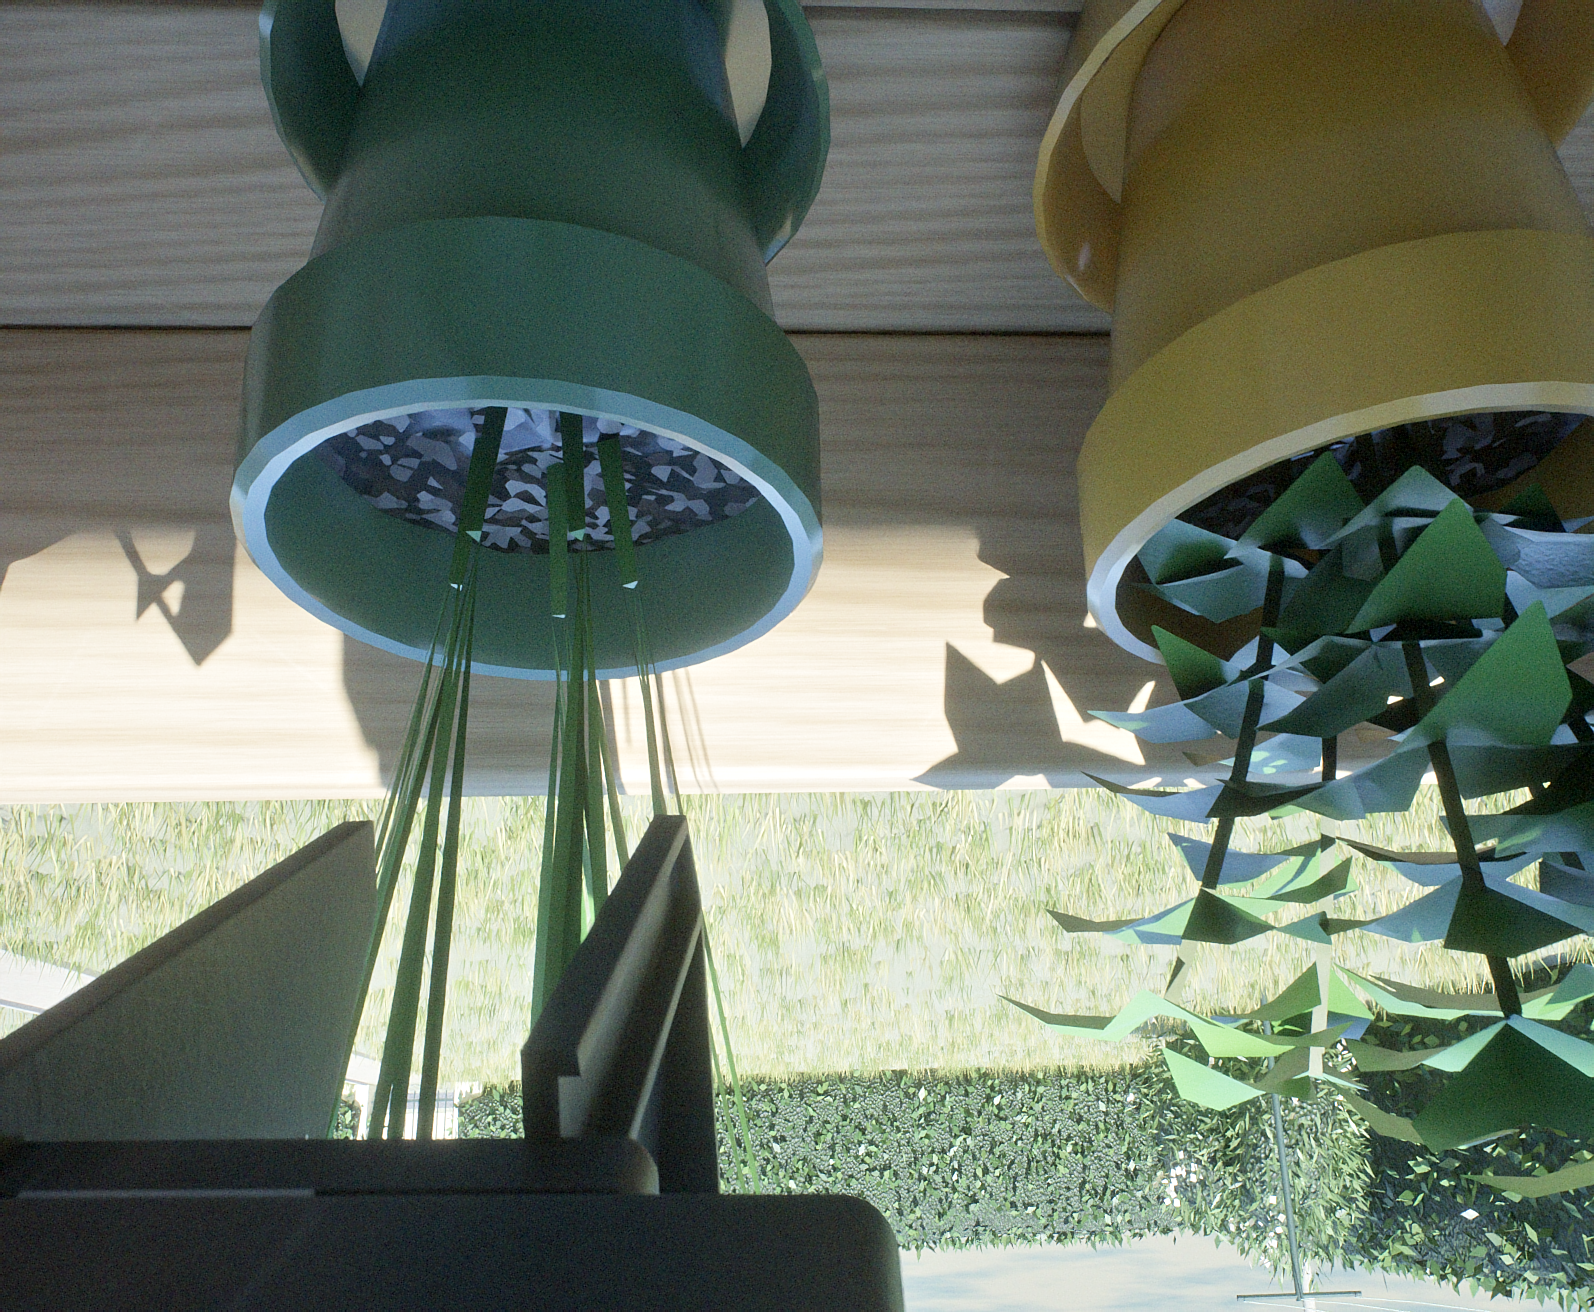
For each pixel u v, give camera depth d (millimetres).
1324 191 221
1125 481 237
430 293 189
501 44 218
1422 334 200
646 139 219
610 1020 114
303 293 200
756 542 272
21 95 288
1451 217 211
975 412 371
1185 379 224
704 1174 142
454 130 210
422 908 190
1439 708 185
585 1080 102
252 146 304
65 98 289
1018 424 371
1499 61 235
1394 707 262
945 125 305
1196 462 219
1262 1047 256
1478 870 190
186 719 334
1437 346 198
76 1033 100
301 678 338
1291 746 284
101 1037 103
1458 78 227
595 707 208
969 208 332
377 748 334
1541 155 224
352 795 342
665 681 344
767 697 344
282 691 337
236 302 358
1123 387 240
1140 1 241
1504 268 200
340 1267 69
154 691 335
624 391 190
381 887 234
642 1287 67
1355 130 224
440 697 213
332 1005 151
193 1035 118
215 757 331
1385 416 200
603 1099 109
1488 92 227
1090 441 253
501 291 189
